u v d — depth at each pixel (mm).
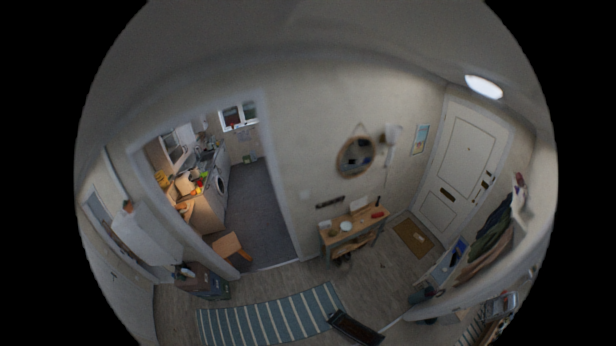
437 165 1695
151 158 1153
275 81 669
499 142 690
